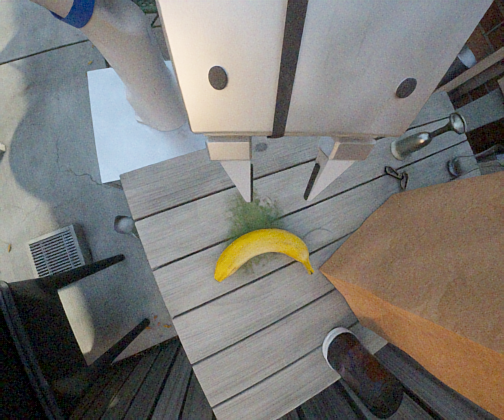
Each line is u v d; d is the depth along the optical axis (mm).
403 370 292
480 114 628
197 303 228
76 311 631
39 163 656
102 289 662
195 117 51
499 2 666
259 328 241
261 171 267
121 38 209
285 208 268
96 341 634
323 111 52
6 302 268
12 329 262
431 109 371
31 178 643
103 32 192
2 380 223
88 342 627
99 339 637
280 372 240
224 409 219
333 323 264
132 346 660
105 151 391
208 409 358
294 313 255
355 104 51
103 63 752
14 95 653
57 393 286
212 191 249
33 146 656
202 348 223
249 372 231
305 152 286
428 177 342
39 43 694
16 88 657
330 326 263
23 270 603
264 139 274
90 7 161
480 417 186
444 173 355
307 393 244
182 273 229
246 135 69
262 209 259
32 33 690
